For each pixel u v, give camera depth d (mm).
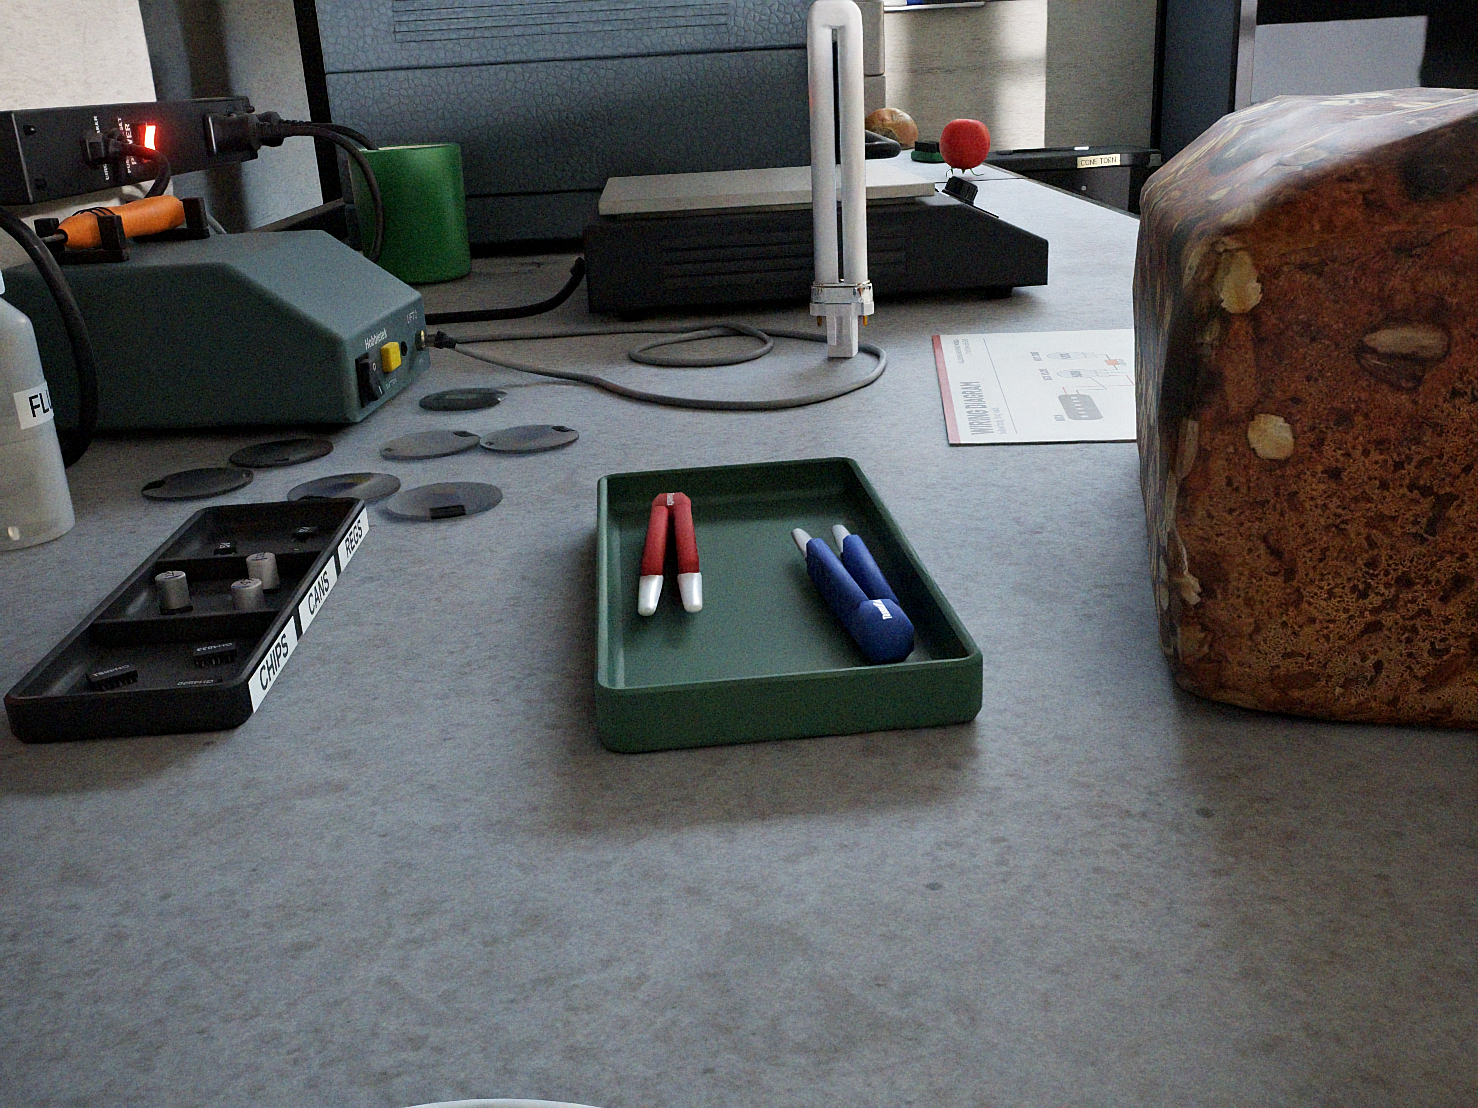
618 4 1070
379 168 978
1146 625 350
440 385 673
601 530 395
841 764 290
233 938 242
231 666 346
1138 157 3515
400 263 1001
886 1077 200
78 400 583
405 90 1088
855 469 442
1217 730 295
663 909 243
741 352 711
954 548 412
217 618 361
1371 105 330
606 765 295
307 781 295
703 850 261
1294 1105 191
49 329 573
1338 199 262
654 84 1091
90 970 235
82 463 564
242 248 606
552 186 1115
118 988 230
